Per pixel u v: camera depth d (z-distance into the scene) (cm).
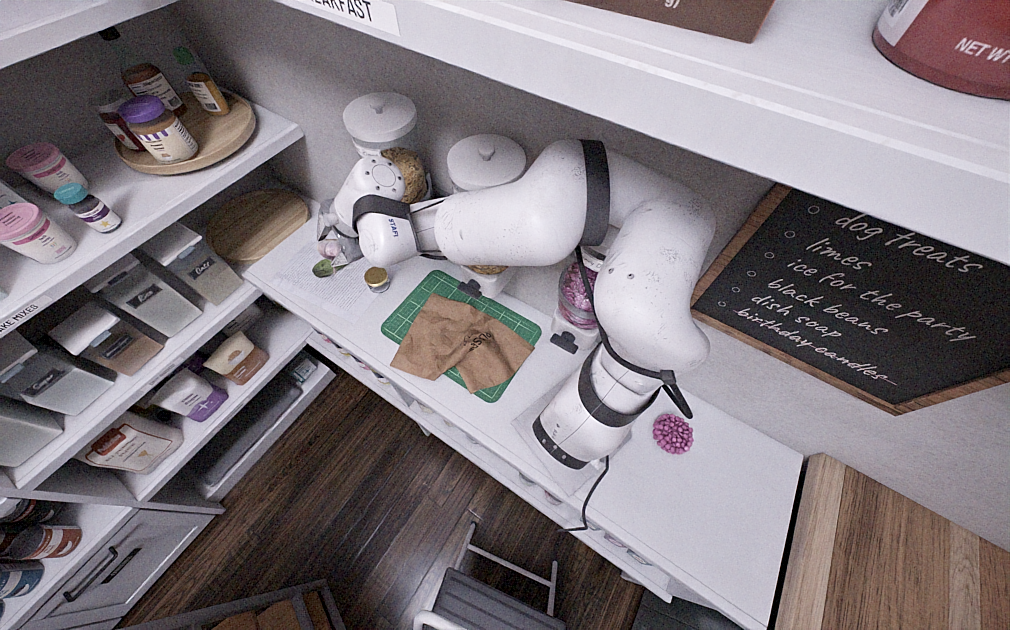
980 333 44.3
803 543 69.7
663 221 34.7
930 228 15.8
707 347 33.8
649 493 77.9
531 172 36.6
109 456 103.6
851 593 65.3
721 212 52.7
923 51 16.3
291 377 172.0
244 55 91.5
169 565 138.7
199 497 144.5
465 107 64.7
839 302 51.3
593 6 20.5
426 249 56.4
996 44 14.7
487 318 98.1
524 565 141.9
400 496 153.8
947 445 59.6
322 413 171.4
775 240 50.0
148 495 115.7
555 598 136.7
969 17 14.8
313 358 176.9
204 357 135.0
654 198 37.1
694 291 63.4
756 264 54.1
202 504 141.0
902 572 66.9
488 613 98.2
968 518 68.4
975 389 48.8
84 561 107.7
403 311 100.1
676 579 71.4
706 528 74.6
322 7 25.7
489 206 36.8
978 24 14.7
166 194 86.6
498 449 82.3
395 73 68.1
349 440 165.3
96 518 111.4
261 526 148.1
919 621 63.4
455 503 152.6
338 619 131.5
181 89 105.1
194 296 112.2
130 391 96.9
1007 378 45.7
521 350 93.5
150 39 95.1
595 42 18.5
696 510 76.3
